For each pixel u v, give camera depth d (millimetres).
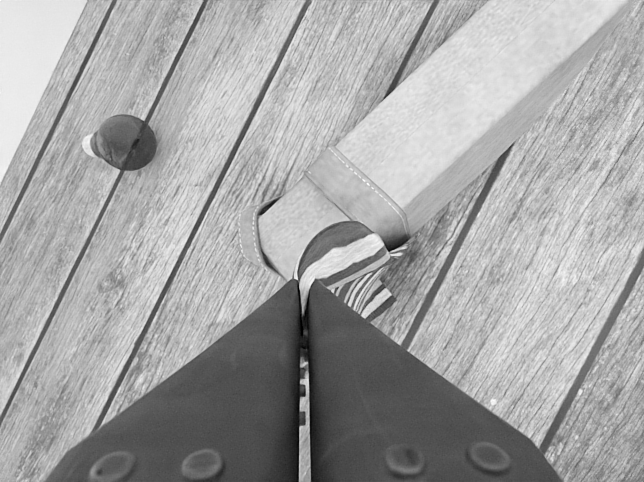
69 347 488
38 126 530
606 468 348
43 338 498
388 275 406
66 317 493
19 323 508
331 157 242
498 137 279
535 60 226
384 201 232
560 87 301
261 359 72
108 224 490
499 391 373
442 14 418
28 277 511
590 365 358
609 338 357
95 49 519
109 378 471
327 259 125
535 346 370
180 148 476
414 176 234
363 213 234
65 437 478
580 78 381
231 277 446
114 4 519
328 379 68
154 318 464
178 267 463
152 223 476
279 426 57
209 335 446
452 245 395
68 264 499
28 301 508
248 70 465
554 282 371
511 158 389
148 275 471
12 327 510
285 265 244
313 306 103
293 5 459
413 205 254
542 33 227
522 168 386
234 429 53
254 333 83
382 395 60
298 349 90
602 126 373
